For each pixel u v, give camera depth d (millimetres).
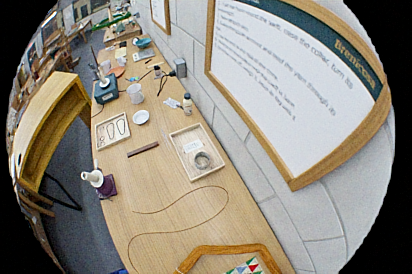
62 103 875
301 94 224
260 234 496
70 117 918
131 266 398
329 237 209
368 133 106
